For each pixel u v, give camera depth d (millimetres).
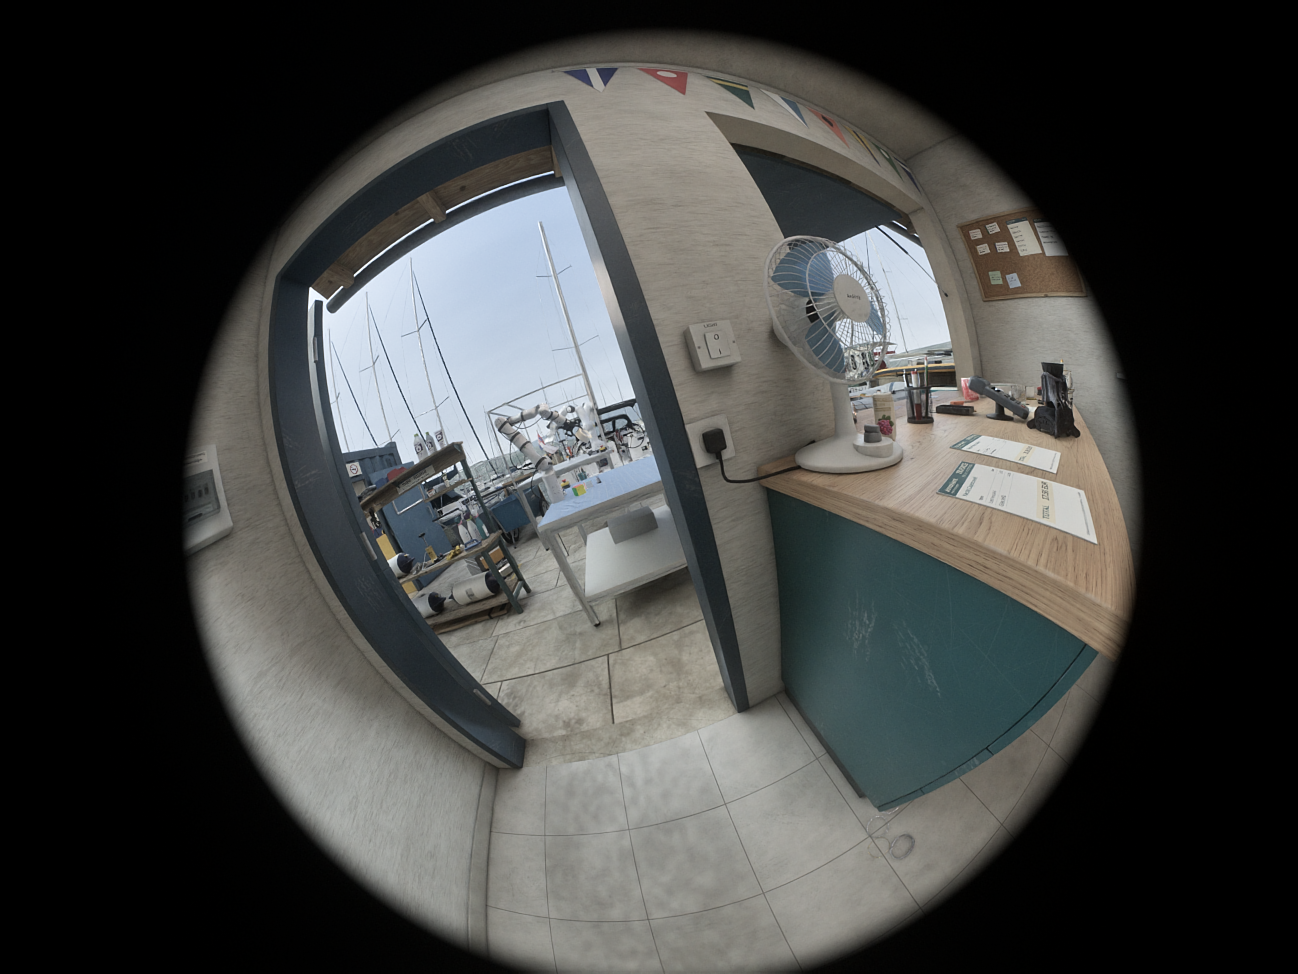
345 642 362
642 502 3676
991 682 99
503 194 556
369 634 402
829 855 215
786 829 345
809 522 415
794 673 650
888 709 269
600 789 599
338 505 405
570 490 1987
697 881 253
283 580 206
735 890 204
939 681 174
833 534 360
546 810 509
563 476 7131
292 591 229
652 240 336
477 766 585
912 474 265
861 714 345
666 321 394
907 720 222
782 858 262
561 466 3148
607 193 277
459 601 1775
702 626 1292
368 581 464
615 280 349
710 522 520
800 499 399
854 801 334
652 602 1605
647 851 368
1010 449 189
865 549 297
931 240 445
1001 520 120
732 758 630
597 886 245
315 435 320
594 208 285
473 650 1506
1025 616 75
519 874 239
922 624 209
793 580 531
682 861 324
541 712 970
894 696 257
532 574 2507
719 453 455
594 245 343
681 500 492
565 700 1028
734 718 775
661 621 1419
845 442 373
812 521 406
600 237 313
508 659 1370
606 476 2047
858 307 247
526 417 1539
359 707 300
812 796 411
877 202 459
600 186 265
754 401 472
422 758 397
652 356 406
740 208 330
